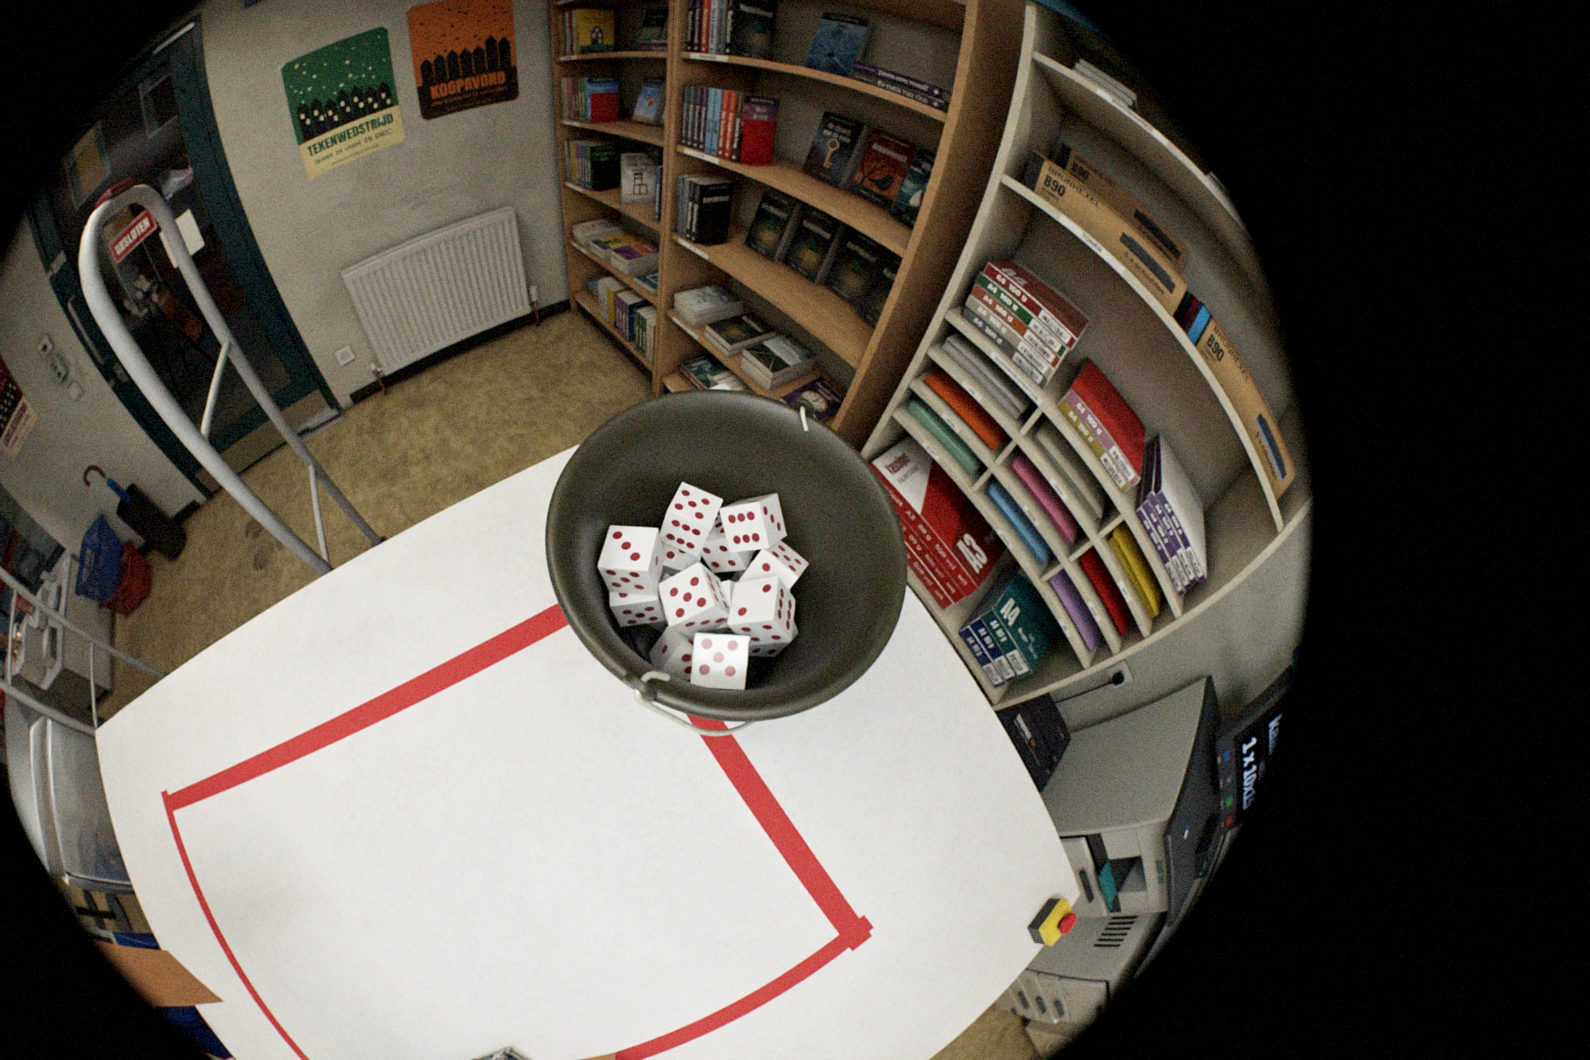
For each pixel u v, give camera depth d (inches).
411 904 14.24
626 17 37.18
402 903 14.19
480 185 58.94
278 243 44.89
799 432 17.36
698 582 17.54
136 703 16.56
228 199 32.56
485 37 34.69
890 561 14.14
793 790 17.90
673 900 15.25
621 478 18.13
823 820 16.96
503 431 73.64
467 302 73.67
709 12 21.56
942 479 39.73
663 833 17.08
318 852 14.87
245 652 20.33
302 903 12.80
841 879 15.15
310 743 18.12
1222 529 9.17
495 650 21.55
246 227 38.52
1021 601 32.43
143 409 43.37
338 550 61.94
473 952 13.16
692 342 70.43
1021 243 22.49
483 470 69.50
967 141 16.25
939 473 40.12
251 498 21.32
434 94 40.16
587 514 16.27
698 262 56.89
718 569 21.92
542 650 21.63
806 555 19.95
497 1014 11.00
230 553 60.96
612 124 47.99
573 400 77.17
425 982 11.59
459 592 23.10
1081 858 15.66
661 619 19.73
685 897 15.32
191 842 12.48
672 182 43.81
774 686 12.93
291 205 41.49
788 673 15.70
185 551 60.69
